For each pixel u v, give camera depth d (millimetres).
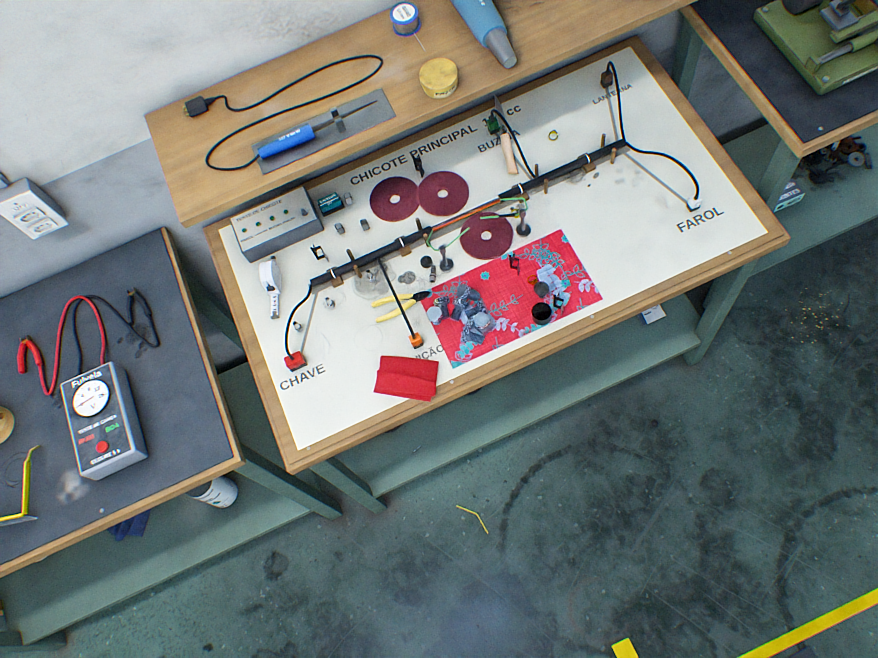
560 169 1571
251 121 1301
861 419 2099
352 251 1592
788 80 1500
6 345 1542
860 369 2153
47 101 1238
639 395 2206
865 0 1513
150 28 1202
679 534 2044
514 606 2027
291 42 1341
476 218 1577
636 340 2063
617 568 2031
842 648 1890
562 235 1540
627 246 1514
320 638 2059
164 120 1327
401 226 1600
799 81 1495
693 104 2099
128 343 1507
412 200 1616
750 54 1536
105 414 1386
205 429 1414
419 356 1479
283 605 2105
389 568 2107
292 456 1434
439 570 2088
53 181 1387
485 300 1506
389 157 1673
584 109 1656
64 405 1471
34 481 1417
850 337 2193
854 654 1882
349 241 1602
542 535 2089
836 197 2152
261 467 1557
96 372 1422
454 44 1309
